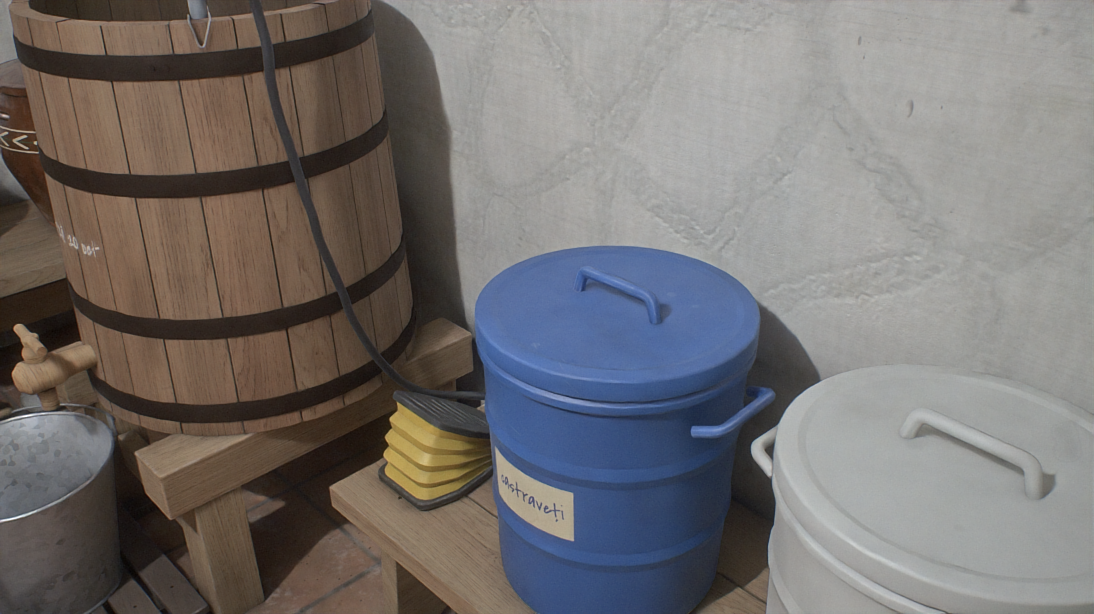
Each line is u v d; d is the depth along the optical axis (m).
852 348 1.182
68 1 1.478
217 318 1.378
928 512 0.796
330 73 1.341
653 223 1.362
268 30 1.198
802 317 1.224
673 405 1.002
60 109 1.278
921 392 0.956
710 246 1.302
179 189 1.288
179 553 1.720
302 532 1.765
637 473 1.047
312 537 1.753
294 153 1.283
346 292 1.417
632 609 1.161
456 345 1.722
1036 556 0.749
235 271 1.354
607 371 0.993
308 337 1.443
